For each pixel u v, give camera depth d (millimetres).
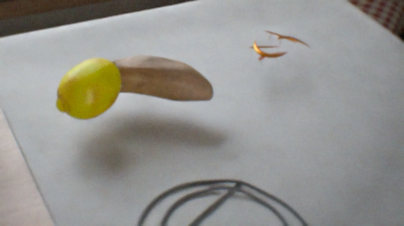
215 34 1351
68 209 985
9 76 1225
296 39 1275
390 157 1090
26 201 997
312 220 981
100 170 1047
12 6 1873
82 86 1054
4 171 1043
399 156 1092
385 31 1351
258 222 975
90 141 1098
